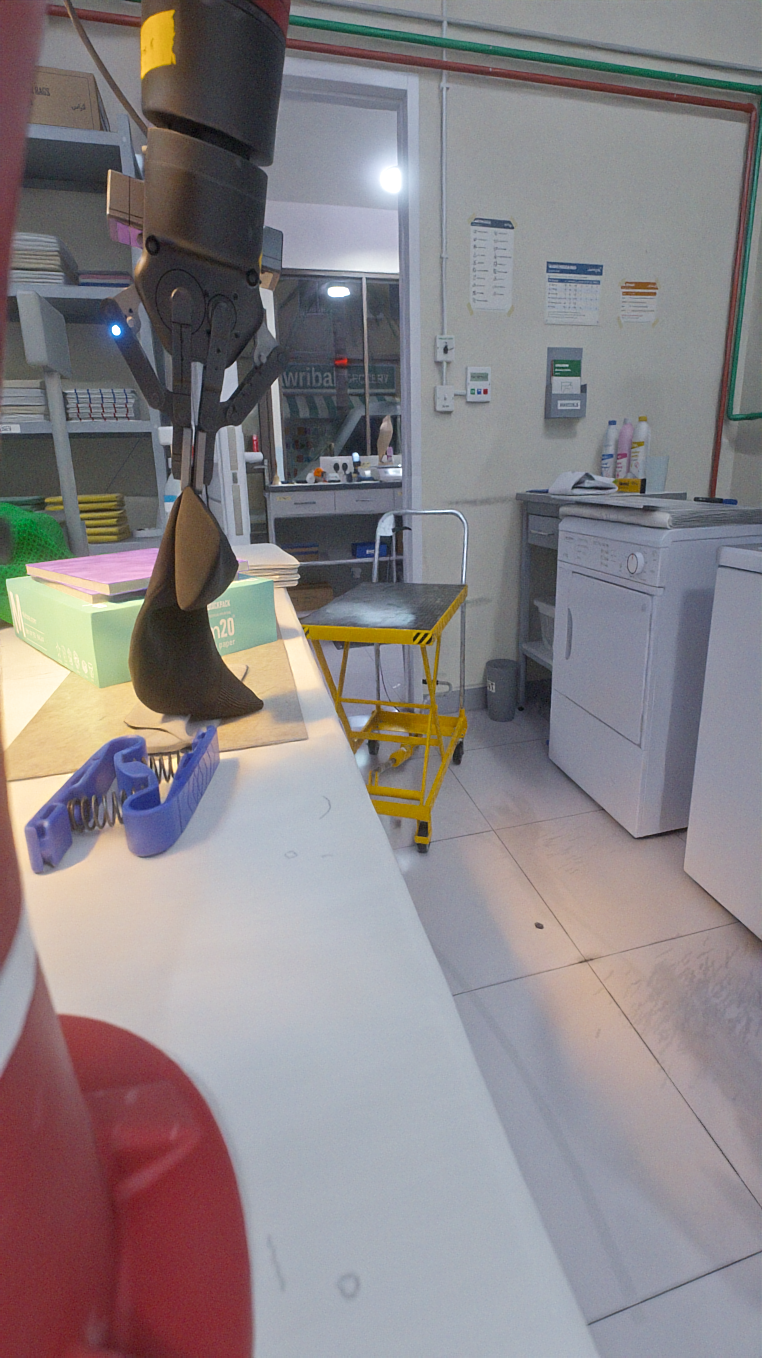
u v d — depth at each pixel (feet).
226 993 0.782
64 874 1.026
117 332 1.248
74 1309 0.391
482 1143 0.603
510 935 5.310
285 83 7.598
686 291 9.452
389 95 7.908
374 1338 0.471
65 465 3.813
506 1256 0.517
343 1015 0.747
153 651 1.432
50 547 3.478
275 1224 0.543
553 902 5.692
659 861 6.226
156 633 1.466
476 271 8.556
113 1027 0.688
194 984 0.797
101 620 1.850
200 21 1.040
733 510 5.989
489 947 5.186
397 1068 0.679
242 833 1.128
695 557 5.842
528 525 9.350
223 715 1.597
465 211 8.340
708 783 5.461
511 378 9.049
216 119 1.099
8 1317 0.332
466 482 9.241
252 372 1.406
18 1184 0.350
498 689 9.543
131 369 1.284
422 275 8.387
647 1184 3.458
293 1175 0.580
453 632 9.767
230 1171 0.543
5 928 0.359
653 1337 2.855
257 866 1.033
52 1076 0.408
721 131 9.010
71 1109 0.434
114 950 0.862
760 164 9.287
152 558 2.431
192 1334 0.441
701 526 5.822
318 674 2.018
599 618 6.792
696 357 9.759
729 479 10.457
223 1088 0.661
